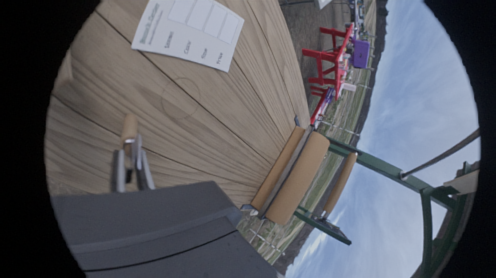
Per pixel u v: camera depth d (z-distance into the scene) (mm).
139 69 131
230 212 64
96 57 65
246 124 386
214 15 170
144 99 159
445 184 290
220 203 64
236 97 317
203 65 216
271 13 261
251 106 372
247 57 285
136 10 73
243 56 275
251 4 208
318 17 1946
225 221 58
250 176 518
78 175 84
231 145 371
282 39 343
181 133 241
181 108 221
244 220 2863
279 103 477
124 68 111
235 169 427
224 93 285
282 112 519
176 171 260
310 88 2895
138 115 160
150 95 165
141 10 79
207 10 154
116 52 88
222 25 194
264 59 329
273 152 592
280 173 608
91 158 104
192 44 175
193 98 234
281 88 449
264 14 249
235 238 51
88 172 101
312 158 579
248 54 283
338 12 2691
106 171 132
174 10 116
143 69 136
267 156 563
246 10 210
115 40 77
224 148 354
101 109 104
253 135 433
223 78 265
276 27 301
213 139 313
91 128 97
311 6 1611
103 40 61
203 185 69
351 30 1800
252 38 266
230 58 249
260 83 360
